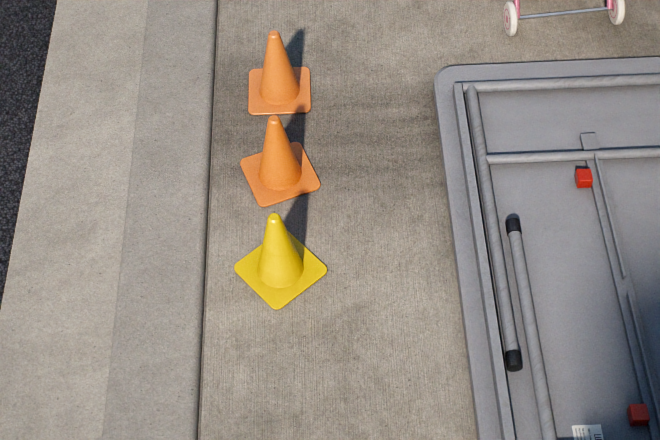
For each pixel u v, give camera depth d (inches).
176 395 71.35
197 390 71.85
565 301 72.92
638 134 81.94
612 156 79.64
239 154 84.18
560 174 79.75
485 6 93.84
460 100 82.88
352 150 84.09
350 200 81.04
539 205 78.03
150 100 88.07
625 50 89.99
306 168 82.85
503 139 82.03
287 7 94.52
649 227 76.52
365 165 83.11
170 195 81.85
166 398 71.23
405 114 86.27
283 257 73.99
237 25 93.29
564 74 86.08
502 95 84.86
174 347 73.62
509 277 74.26
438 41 91.32
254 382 71.77
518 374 69.61
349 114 86.45
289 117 86.44
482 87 84.18
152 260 78.17
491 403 68.39
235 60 90.64
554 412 67.87
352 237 78.91
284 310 75.19
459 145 81.79
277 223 71.53
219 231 79.61
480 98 84.73
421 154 83.63
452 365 72.12
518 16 90.27
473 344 71.08
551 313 72.37
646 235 76.10
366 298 75.60
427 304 75.15
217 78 89.42
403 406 70.36
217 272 77.35
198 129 85.94
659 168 79.82
